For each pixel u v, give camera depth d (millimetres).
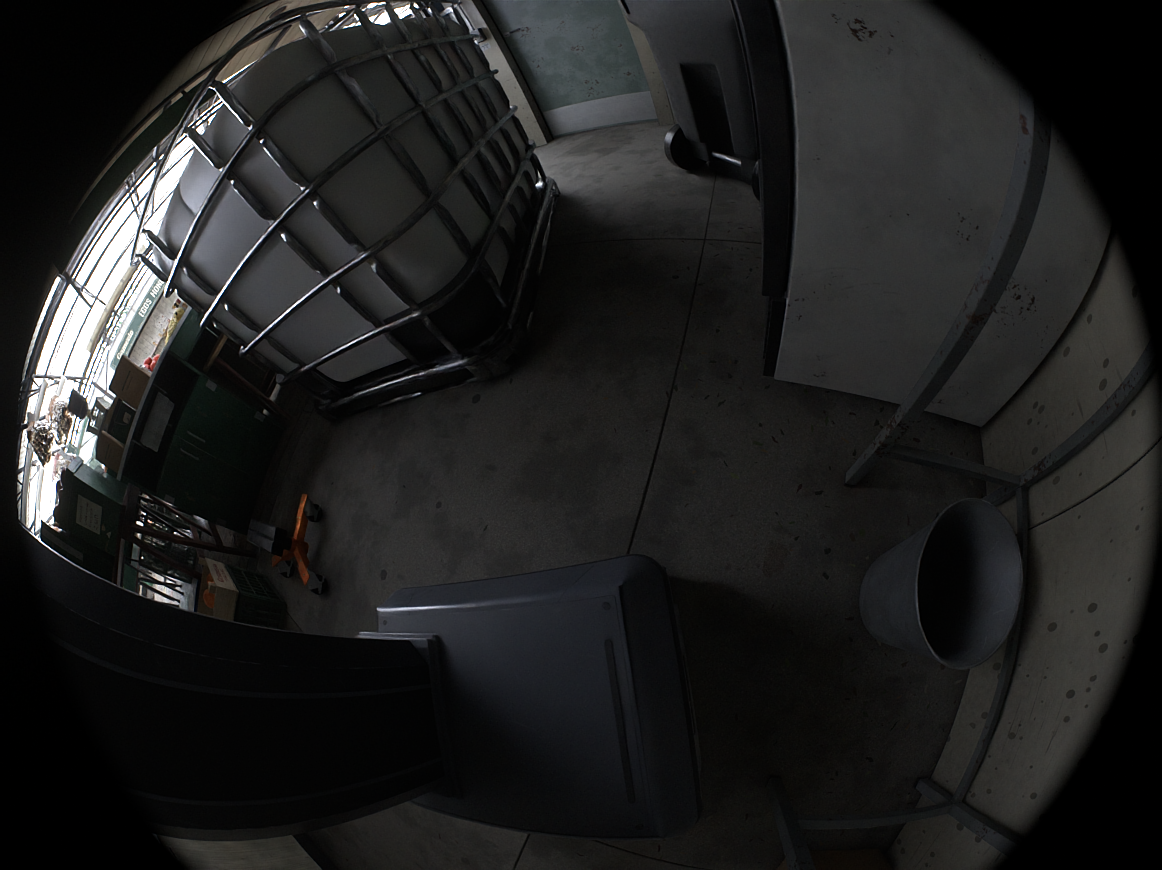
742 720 527
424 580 852
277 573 1089
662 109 1522
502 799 364
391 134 444
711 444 763
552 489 840
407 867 484
